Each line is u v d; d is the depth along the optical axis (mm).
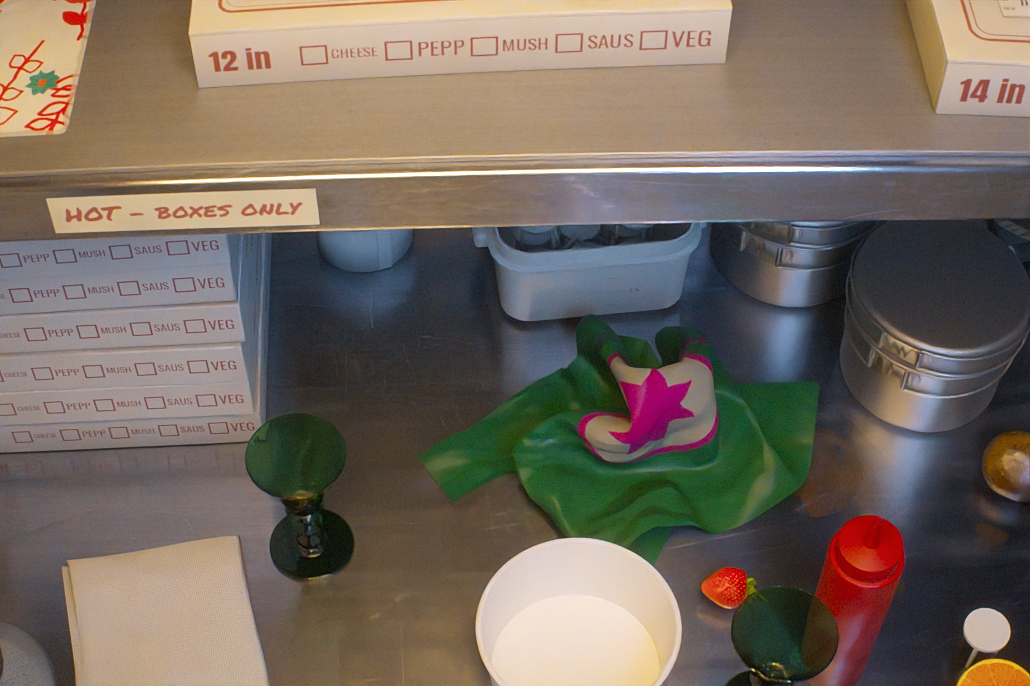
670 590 1191
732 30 998
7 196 922
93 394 1291
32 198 924
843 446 1364
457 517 1320
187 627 1238
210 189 926
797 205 953
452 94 960
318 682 1226
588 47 961
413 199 939
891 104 958
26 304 1208
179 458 1354
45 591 1271
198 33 930
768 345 1431
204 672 1221
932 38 953
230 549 1278
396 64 961
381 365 1416
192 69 975
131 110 952
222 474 1344
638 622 1250
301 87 964
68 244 1157
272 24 933
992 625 1214
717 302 1461
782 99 959
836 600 1123
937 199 951
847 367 1386
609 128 942
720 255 1463
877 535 1085
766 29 999
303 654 1241
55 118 948
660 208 951
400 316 1450
